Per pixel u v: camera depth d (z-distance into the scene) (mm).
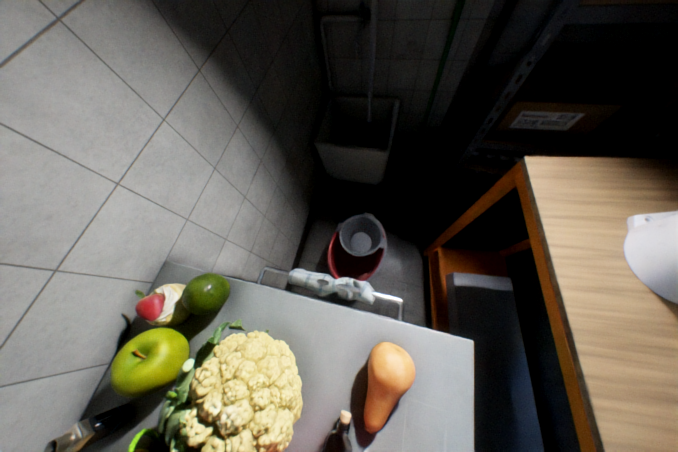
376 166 1184
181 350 333
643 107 739
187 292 341
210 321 390
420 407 307
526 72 605
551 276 376
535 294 1090
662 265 324
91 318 344
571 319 338
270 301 391
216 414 210
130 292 394
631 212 391
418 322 1103
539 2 758
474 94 943
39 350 293
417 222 1316
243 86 583
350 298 517
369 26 932
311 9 885
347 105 1296
